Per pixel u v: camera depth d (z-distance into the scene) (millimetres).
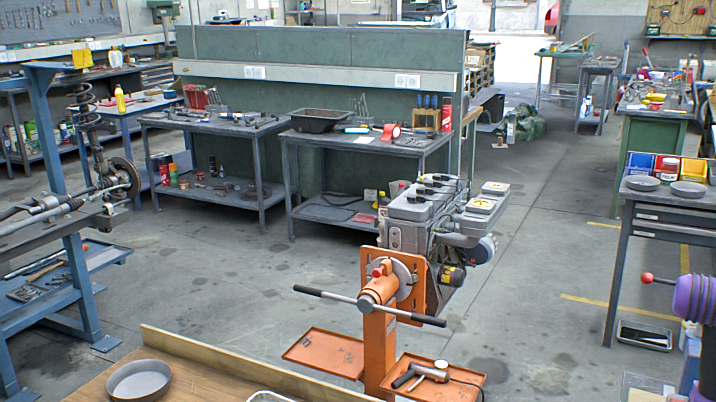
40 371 2940
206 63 4782
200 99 4904
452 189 2328
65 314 3449
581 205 4904
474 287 3643
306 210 4337
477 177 5654
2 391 2743
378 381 2072
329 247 4239
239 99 4875
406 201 2155
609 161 6045
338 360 2159
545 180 5526
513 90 9974
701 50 9104
